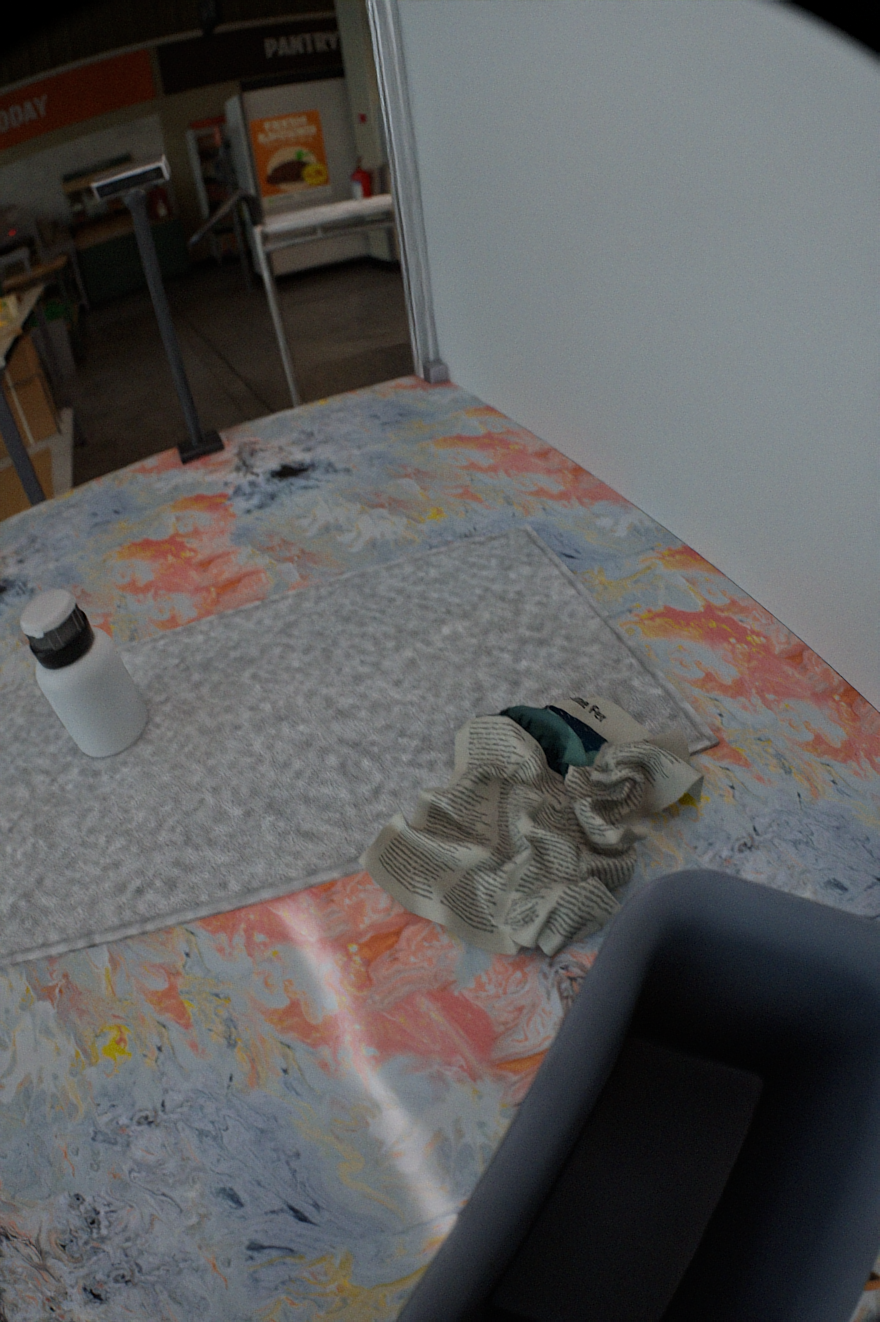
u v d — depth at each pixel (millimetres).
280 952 368
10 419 1323
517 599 556
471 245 698
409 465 745
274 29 4888
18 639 606
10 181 4872
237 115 3741
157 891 396
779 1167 202
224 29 4678
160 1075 316
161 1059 322
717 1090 282
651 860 387
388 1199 266
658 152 384
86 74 4366
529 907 349
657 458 584
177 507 744
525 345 702
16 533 774
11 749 494
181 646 559
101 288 5957
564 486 684
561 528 630
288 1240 250
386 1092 307
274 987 353
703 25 265
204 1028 336
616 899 372
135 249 5846
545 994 338
